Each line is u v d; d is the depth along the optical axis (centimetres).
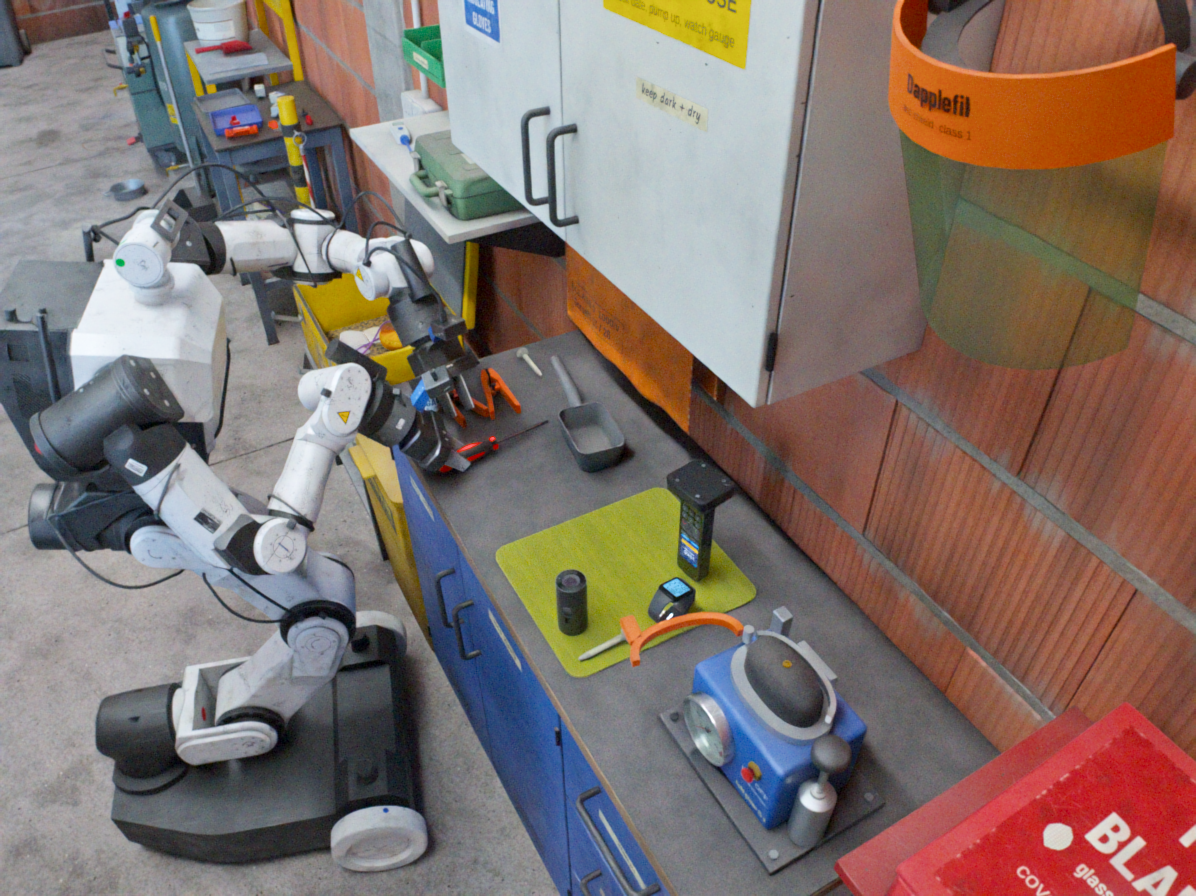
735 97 76.1
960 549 103.5
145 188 461.3
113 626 235.2
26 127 546.9
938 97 53.6
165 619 237.4
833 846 98.6
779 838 98.5
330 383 126.8
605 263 109.6
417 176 171.0
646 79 87.7
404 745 191.4
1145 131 50.0
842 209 79.6
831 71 69.8
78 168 487.3
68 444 103.6
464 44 127.3
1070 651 92.6
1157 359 73.5
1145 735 82.5
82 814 192.9
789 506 134.7
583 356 174.0
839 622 123.6
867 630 122.4
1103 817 76.1
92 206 445.7
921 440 103.7
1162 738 82.1
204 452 132.6
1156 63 47.3
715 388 132.9
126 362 105.0
